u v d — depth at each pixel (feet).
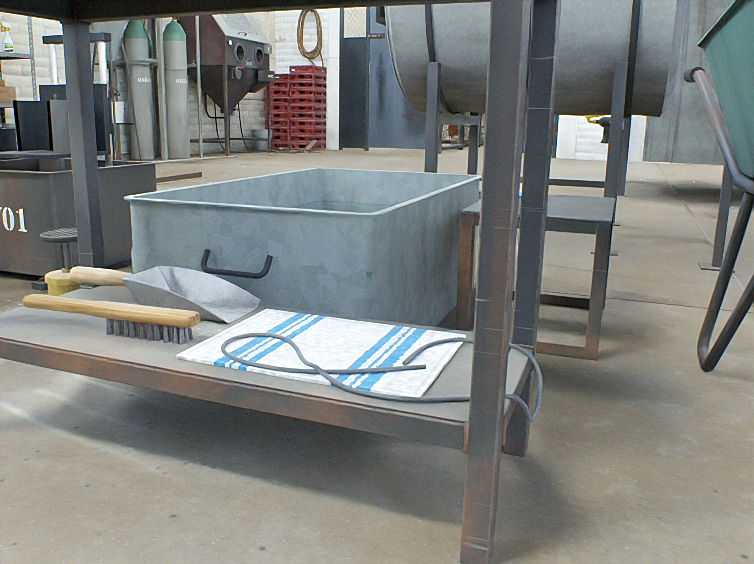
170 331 2.781
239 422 3.214
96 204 3.550
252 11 2.981
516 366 2.588
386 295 3.622
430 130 7.898
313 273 3.485
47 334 2.824
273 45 29.780
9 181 5.606
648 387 3.714
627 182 16.576
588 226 3.966
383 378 2.390
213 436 3.067
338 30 28.682
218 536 2.328
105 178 6.017
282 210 3.434
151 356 2.595
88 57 3.381
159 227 3.778
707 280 6.298
